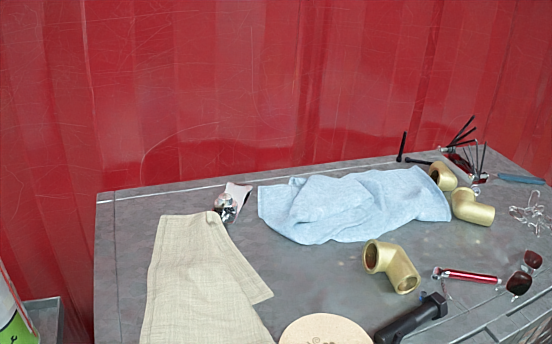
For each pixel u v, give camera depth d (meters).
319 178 0.589
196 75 0.615
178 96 0.621
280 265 0.461
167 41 0.561
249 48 0.598
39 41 0.489
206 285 0.409
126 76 0.538
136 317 0.373
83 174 0.610
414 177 0.672
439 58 0.770
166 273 0.417
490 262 0.478
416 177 0.671
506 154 1.017
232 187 0.591
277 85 0.637
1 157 0.533
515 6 0.732
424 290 0.432
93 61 0.507
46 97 0.536
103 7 0.473
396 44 0.676
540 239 0.526
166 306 0.377
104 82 0.529
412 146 0.867
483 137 0.940
